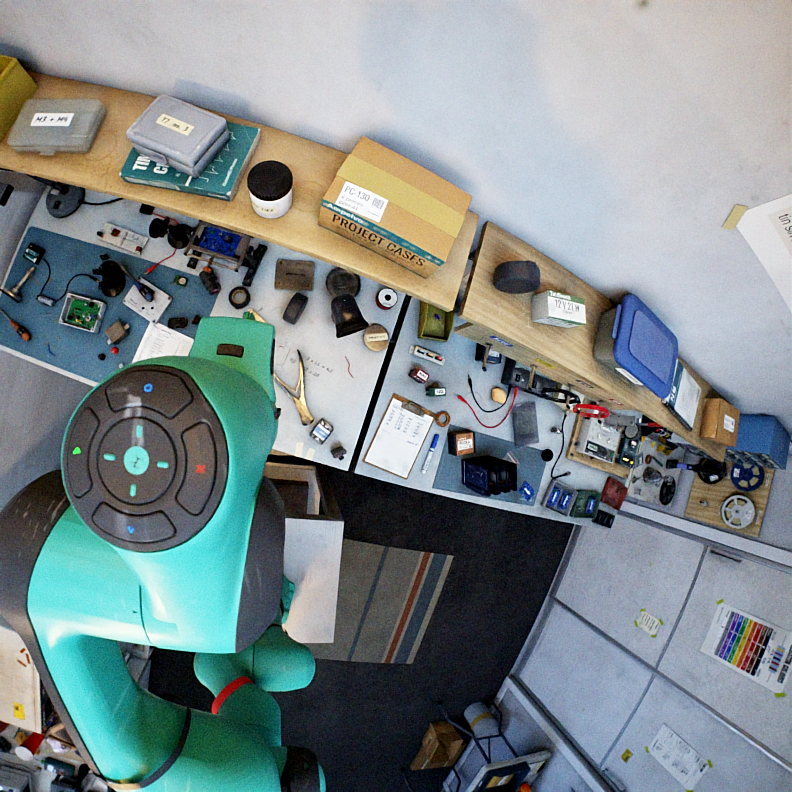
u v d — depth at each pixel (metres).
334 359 0.944
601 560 1.995
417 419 1.010
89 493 0.093
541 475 1.148
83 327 0.739
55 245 0.700
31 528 0.116
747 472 1.215
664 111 0.246
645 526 1.776
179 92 0.409
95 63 0.336
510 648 2.234
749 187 0.267
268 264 0.885
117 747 0.131
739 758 0.757
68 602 0.114
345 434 0.959
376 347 0.949
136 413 0.102
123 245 0.759
